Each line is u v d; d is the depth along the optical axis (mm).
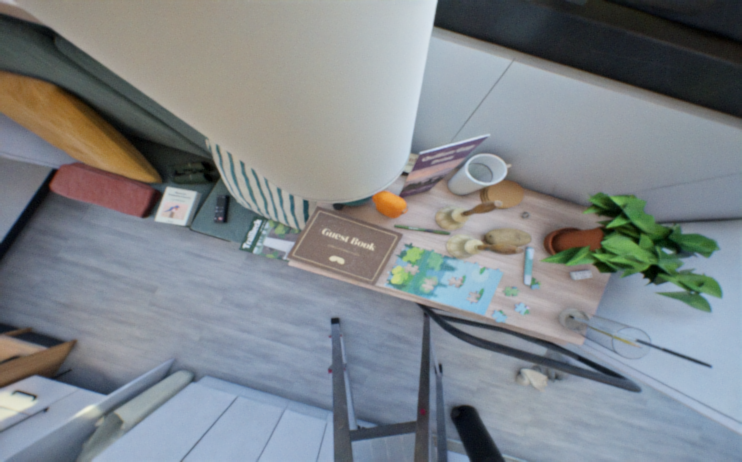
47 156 642
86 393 925
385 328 1102
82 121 466
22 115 468
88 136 493
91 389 1032
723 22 137
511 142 288
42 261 1076
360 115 83
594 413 1098
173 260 1097
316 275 1114
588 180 325
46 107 438
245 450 753
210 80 56
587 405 1100
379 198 279
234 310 1085
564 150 273
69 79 389
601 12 147
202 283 1092
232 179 480
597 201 272
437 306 411
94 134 494
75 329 1053
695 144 208
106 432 812
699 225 342
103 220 1104
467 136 303
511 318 387
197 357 1060
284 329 1085
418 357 1094
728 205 286
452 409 1072
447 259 391
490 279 391
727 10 132
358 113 81
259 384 1058
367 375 1078
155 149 686
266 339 1078
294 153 98
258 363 1067
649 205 345
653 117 193
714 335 279
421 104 265
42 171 1021
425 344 786
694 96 174
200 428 781
